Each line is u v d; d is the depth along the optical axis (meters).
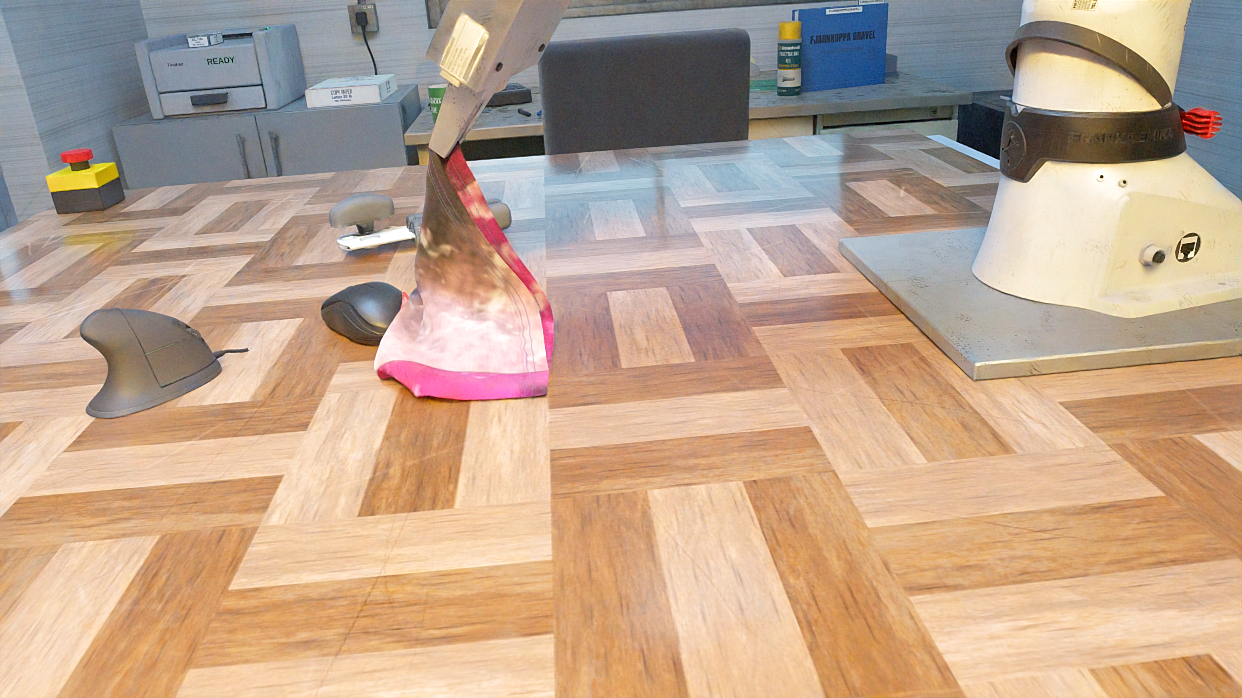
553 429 0.552
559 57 1.701
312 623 0.398
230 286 0.854
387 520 0.470
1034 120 0.632
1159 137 0.608
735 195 1.057
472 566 0.430
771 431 0.533
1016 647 0.358
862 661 0.357
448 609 0.402
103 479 0.527
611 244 0.904
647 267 0.830
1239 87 2.360
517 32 0.541
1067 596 0.384
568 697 0.349
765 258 0.834
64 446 0.569
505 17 0.519
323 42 2.828
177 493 0.508
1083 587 0.388
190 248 0.990
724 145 1.338
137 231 1.078
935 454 0.498
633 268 0.830
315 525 0.470
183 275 0.897
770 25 2.932
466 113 0.599
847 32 2.454
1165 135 0.610
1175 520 0.428
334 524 0.470
